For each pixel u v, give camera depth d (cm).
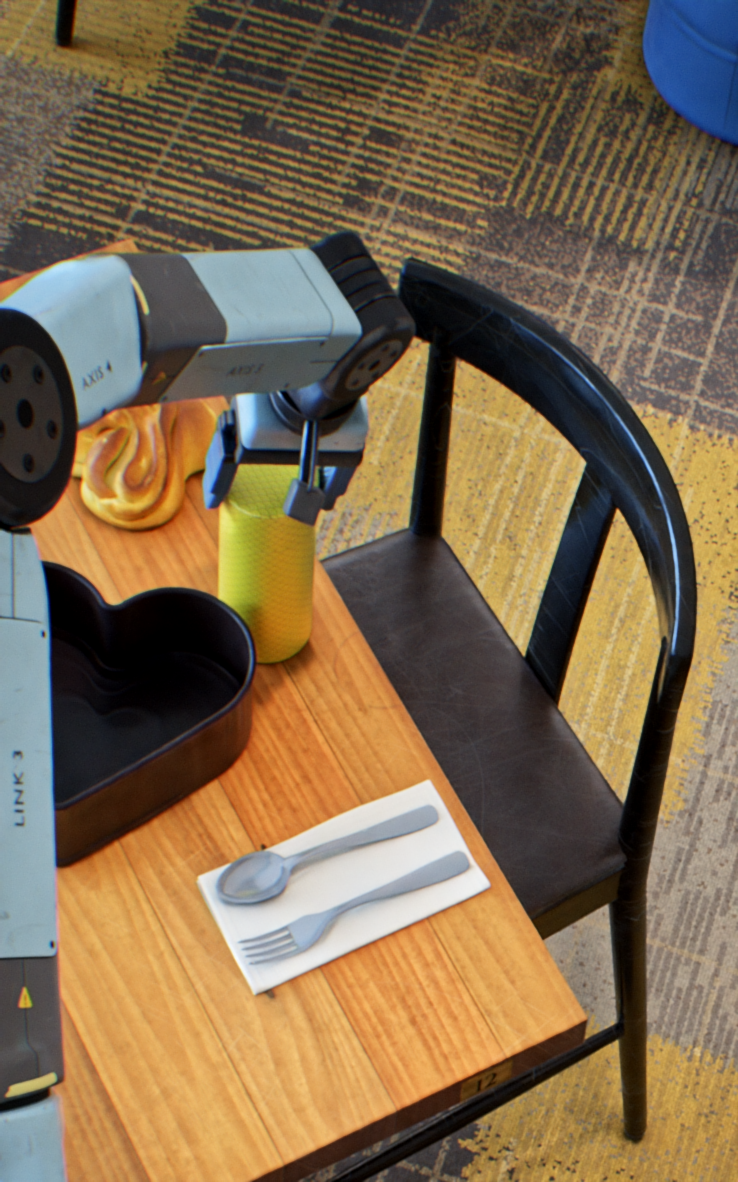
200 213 364.1
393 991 215.4
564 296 365.6
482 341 258.4
